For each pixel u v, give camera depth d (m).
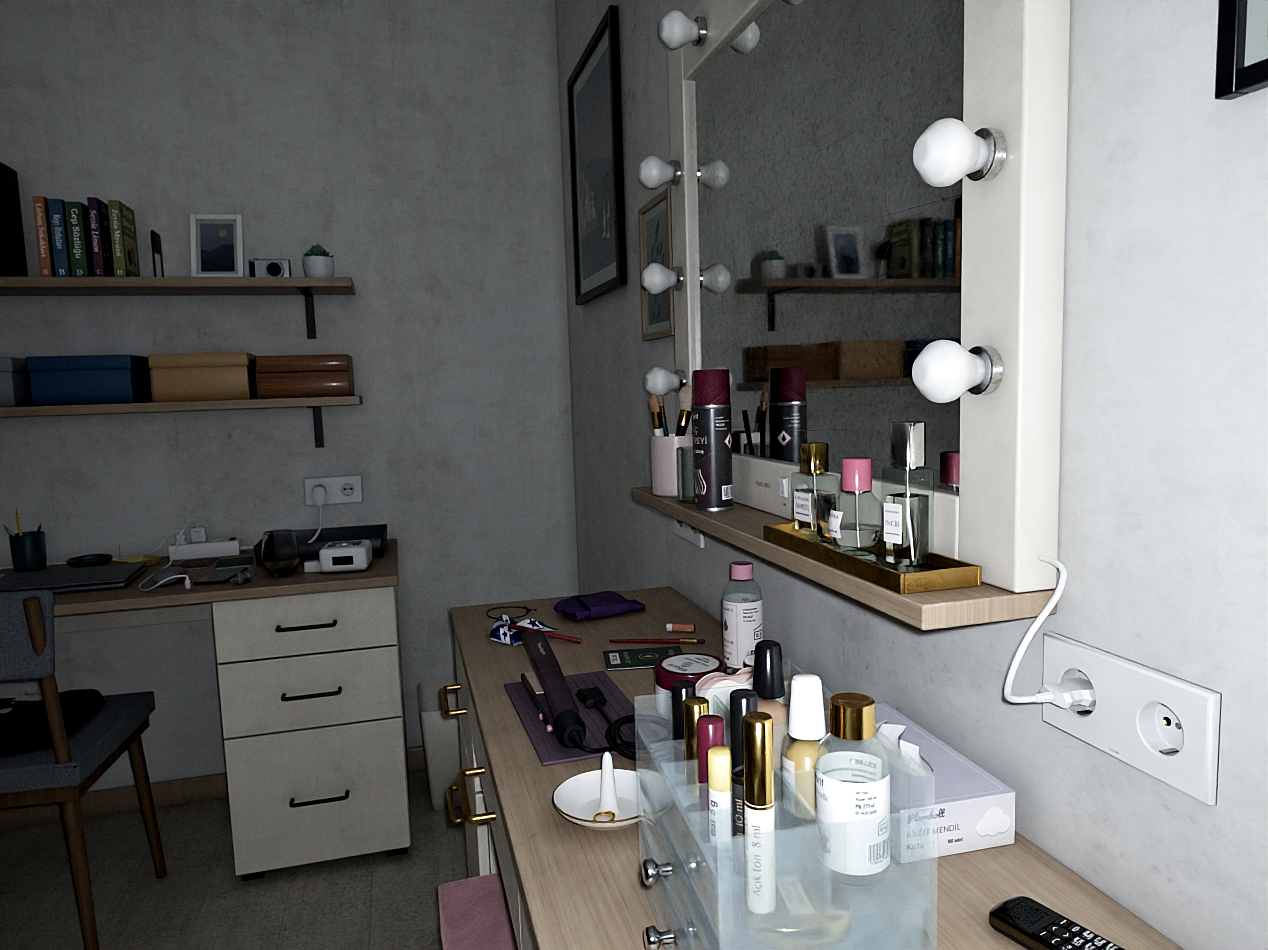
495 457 2.687
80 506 2.390
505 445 2.691
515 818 0.855
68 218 2.171
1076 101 0.687
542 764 0.970
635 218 1.909
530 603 1.704
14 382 2.167
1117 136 0.651
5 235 2.174
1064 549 0.728
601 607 1.564
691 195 1.458
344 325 2.529
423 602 2.671
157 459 2.431
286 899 2.027
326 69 2.450
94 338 2.360
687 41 1.323
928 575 0.742
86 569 2.176
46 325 2.326
